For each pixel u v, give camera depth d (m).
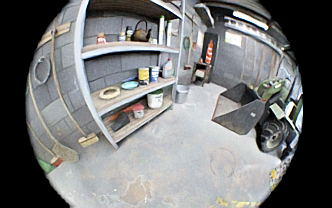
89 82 0.507
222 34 1.657
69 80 0.328
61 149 0.217
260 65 1.161
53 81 0.181
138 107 0.791
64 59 0.213
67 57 0.231
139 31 0.434
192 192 0.355
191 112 1.224
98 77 0.560
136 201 0.270
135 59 0.790
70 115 0.369
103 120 0.731
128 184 0.388
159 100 0.945
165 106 1.046
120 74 0.736
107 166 0.469
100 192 0.228
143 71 0.605
